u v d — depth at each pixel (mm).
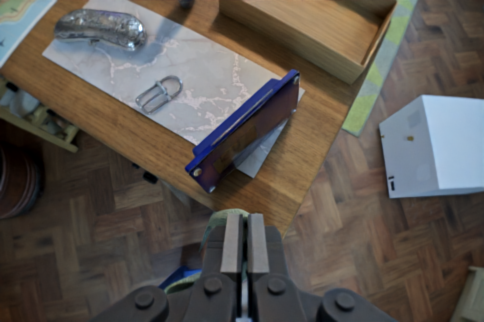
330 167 1266
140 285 1109
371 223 1217
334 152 1283
